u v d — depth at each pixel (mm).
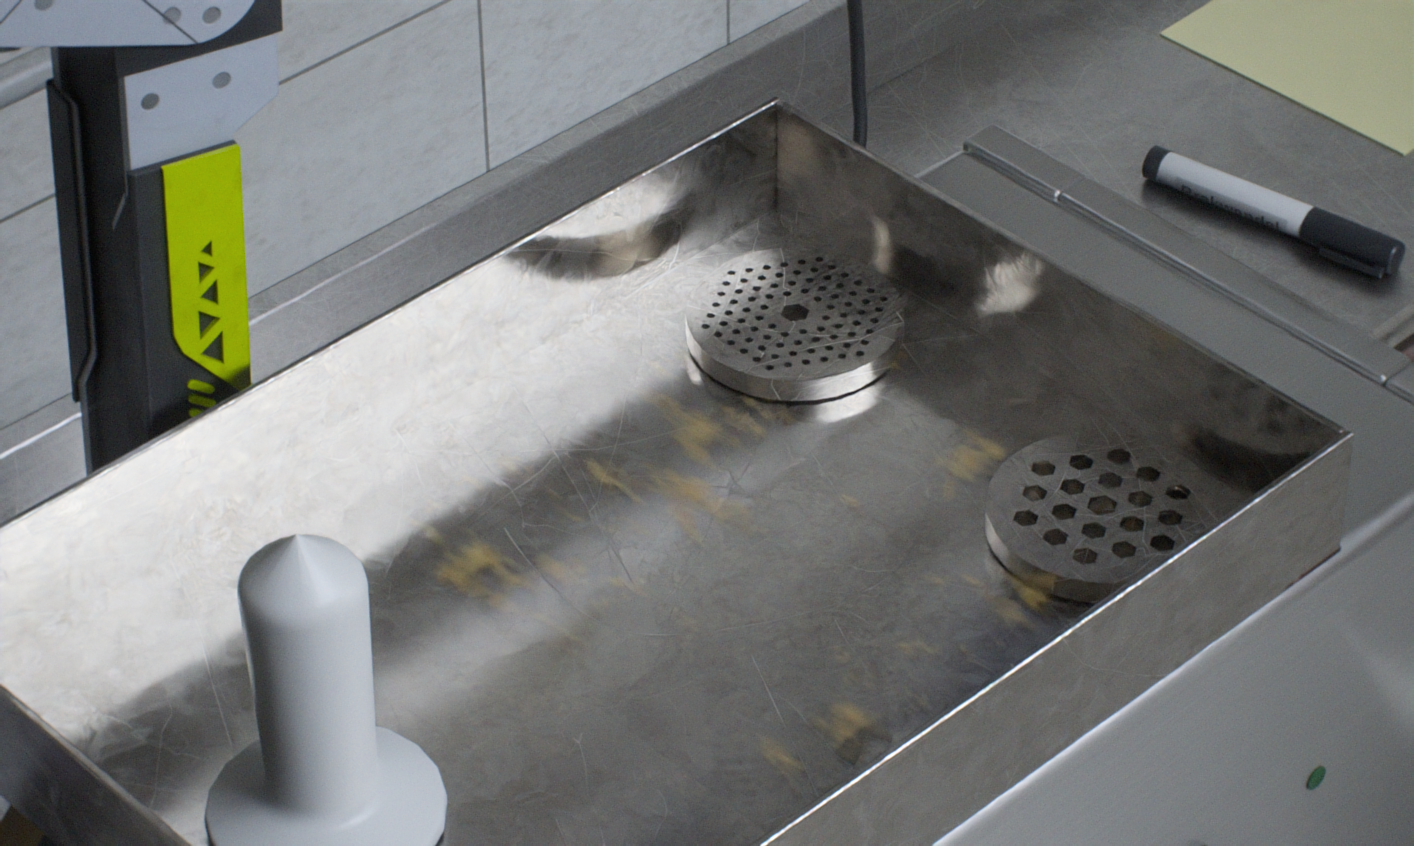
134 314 1230
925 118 1825
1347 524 1141
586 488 1138
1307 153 1801
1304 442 1102
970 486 1138
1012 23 1890
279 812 1012
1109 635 1040
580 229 1179
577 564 1112
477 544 1119
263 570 966
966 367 1182
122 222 1212
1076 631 1025
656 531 1123
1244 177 1786
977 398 1170
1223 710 1123
